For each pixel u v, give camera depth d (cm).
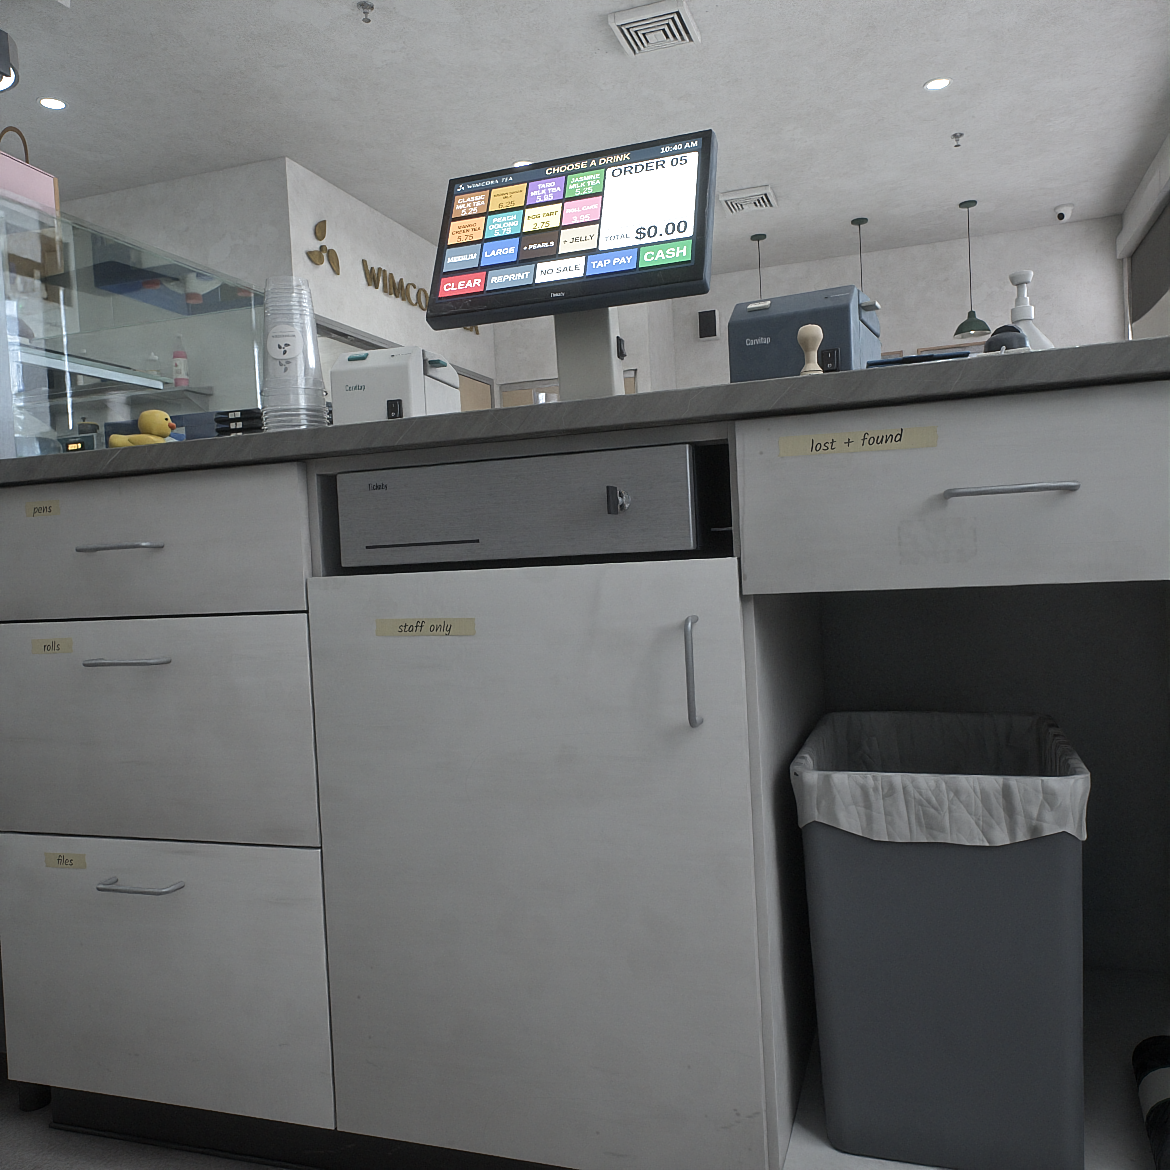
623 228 125.2
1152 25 439.3
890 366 90.8
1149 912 144.3
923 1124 101.6
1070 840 95.4
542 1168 115.7
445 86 459.0
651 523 101.2
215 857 120.5
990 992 98.5
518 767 106.9
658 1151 103.5
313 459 115.9
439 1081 111.7
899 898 100.7
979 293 728.4
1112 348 84.9
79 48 413.3
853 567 94.5
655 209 124.7
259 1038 119.5
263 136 502.4
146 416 137.6
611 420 99.7
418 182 571.2
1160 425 85.7
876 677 155.2
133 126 485.3
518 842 107.2
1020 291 154.3
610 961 104.4
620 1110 104.7
